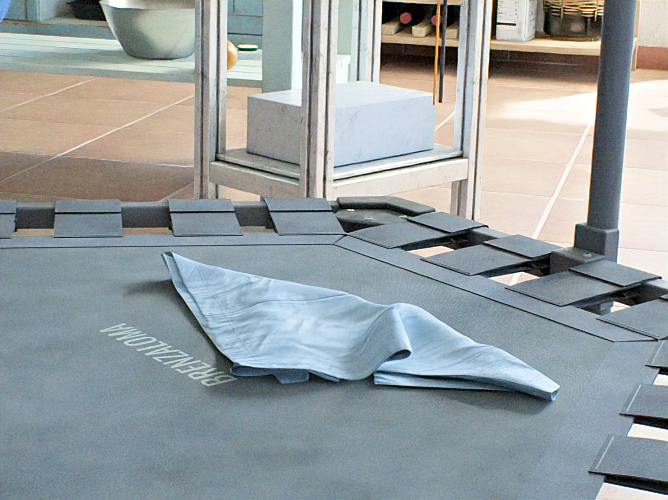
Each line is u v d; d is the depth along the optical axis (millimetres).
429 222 1651
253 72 2924
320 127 2337
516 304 1381
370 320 1289
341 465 1010
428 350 1228
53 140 3378
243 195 2905
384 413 1106
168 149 3320
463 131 2638
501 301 1389
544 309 1369
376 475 995
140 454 1017
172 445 1034
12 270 1441
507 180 3115
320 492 966
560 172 3211
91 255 1502
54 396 1118
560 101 4145
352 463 1014
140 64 2979
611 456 1033
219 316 1303
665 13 4766
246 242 1567
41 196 2844
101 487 963
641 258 2540
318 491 968
